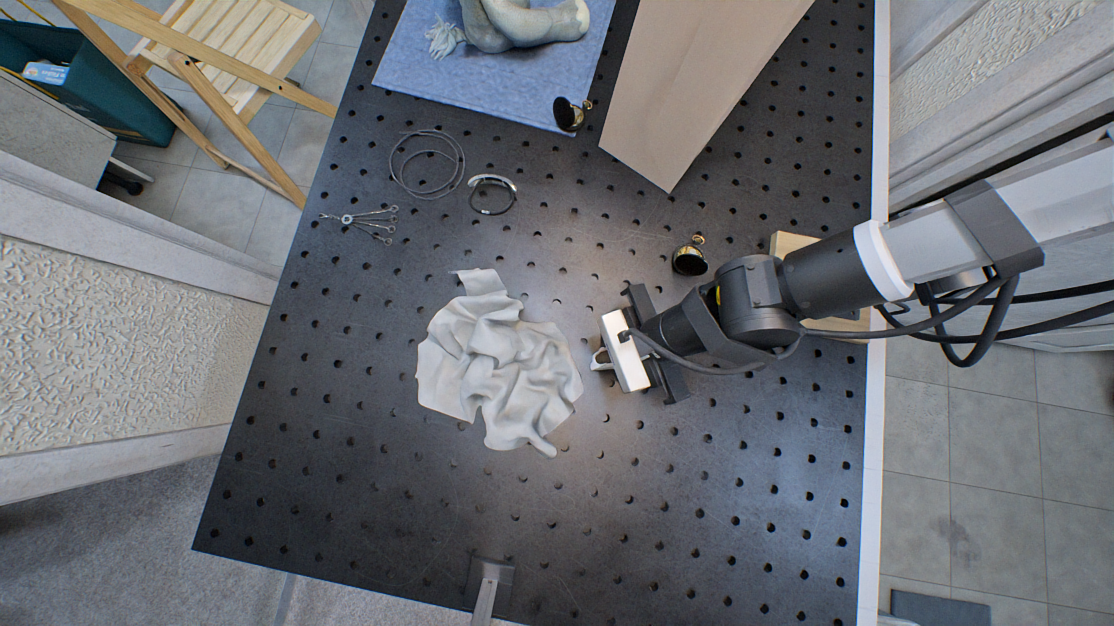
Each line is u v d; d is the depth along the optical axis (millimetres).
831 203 561
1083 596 1119
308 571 462
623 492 482
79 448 471
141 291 526
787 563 468
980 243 194
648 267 539
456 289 531
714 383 509
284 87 978
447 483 483
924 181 605
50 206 406
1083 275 728
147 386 557
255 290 712
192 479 1161
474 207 549
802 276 257
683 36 351
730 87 366
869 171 572
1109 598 1118
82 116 1226
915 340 1263
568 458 490
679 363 305
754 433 498
